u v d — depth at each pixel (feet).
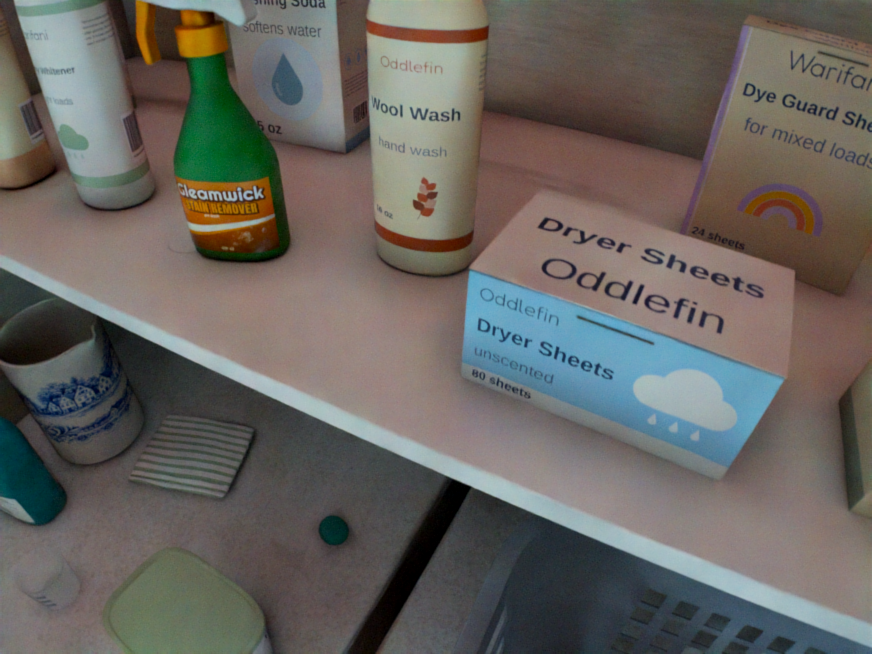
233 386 3.147
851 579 0.854
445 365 1.226
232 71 2.806
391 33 1.079
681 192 1.862
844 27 1.579
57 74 1.407
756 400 0.869
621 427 1.057
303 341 1.275
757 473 1.021
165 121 2.286
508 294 1.005
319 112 1.947
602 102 2.132
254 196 1.365
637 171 1.970
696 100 1.960
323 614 2.223
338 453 2.825
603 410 1.054
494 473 1.022
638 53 1.956
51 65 1.391
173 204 1.742
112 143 1.571
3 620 2.106
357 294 1.405
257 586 2.301
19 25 2.459
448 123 1.178
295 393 1.170
